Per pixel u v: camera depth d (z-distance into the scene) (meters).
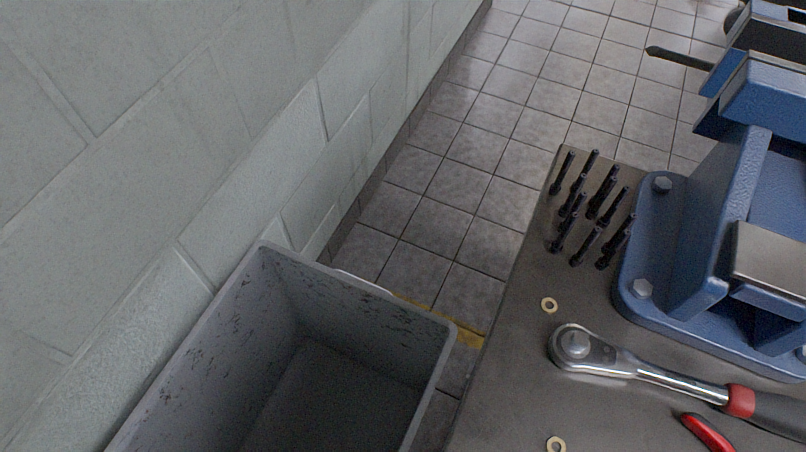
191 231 0.779
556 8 2.217
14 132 0.455
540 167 1.686
